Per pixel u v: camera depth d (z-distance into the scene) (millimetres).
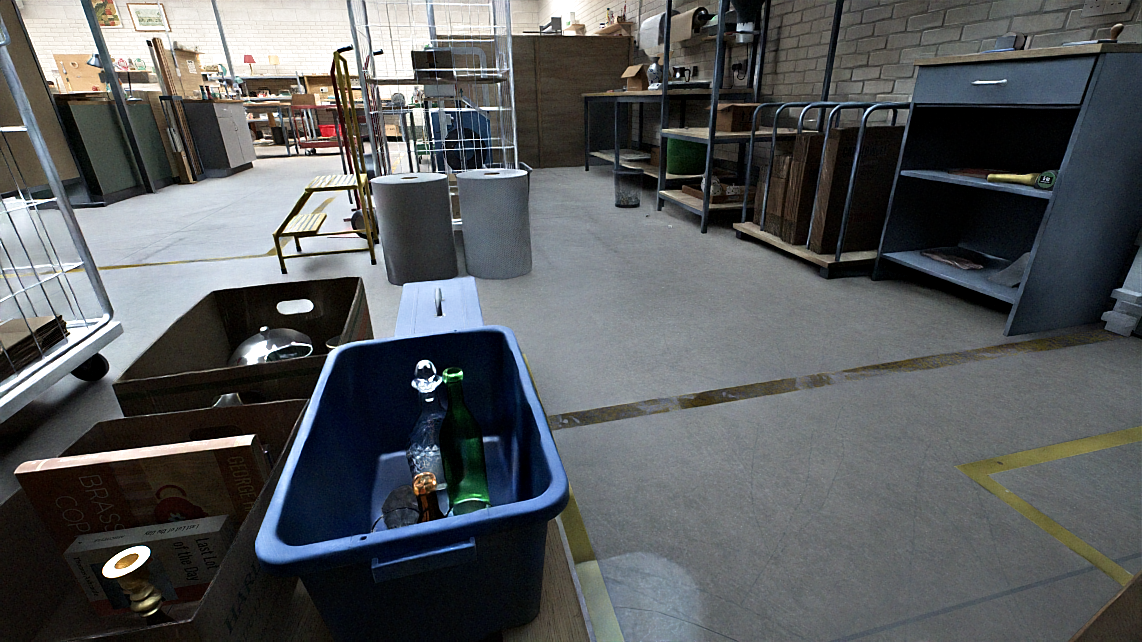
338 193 5121
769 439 1352
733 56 4260
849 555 1009
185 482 754
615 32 6899
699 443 1342
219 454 747
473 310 1316
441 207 2453
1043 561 988
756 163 4118
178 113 5863
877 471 1230
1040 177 1760
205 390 975
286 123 11218
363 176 2997
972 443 1320
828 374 1656
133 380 935
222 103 6393
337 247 3222
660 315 2127
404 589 622
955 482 1191
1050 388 1553
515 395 948
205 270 2830
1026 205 2175
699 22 4224
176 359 1158
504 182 2424
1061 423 1391
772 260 2793
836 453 1294
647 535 1065
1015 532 1053
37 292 2547
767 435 1368
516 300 2317
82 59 9975
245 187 5612
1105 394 1517
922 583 949
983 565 982
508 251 2556
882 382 1604
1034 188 1791
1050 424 1388
